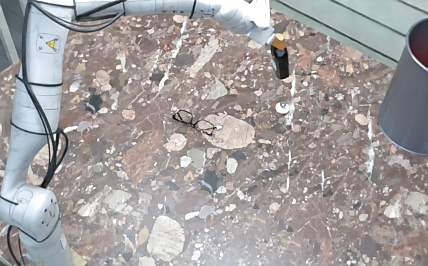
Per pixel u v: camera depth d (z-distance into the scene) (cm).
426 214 152.6
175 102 176.1
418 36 159.3
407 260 144.1
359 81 183.2
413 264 143.4
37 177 157.8
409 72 149.5
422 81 146.4
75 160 161.7
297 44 193.6
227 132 169.1
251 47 192.3
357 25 212.4
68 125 169.6
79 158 162.1
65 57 187.7
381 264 143.3
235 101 176.8
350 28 215.1
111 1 107.0
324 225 150.0
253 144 166.4
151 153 163.7
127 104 175.3
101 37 194.1
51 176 116.5
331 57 189.9
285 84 181.8
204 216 151.0
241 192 156.0
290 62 188.1
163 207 152.5
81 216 150.4
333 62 188.5
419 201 155.2
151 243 145.8
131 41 193.1
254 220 150.5
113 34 195.1
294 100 177.5
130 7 111.3
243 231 148.4
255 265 142.5
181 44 192.6
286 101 177.2
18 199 114.0
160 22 199.4
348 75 184.8
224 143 166.5
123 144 165.6
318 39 195.4
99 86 179.8
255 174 159.8
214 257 143.7
